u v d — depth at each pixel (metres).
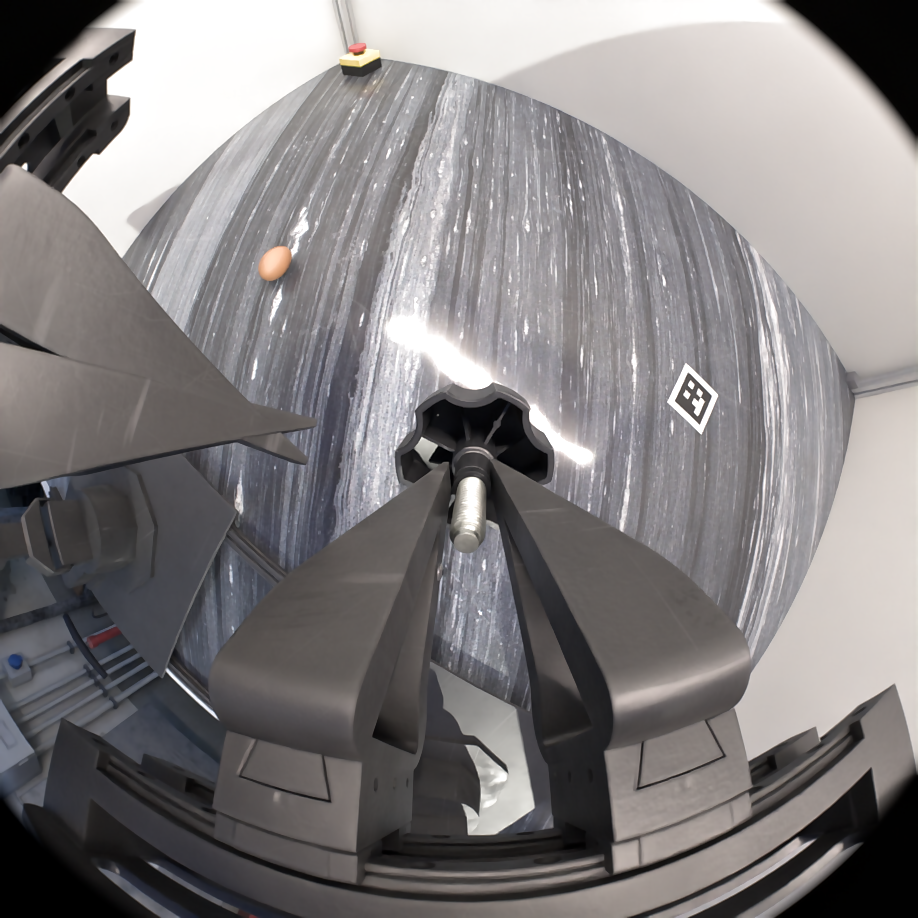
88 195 0.253
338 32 0.352
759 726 0.298
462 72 0.435
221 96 0.326
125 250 0.419
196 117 0.326
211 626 0.398
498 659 0.399
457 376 0.413
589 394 0.413
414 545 0.057
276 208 0.424
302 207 0.424
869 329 0.300
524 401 0.102
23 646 0.483
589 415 0.412
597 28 0.215
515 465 0.122
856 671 0.191
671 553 0.405
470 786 0.324
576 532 0.056
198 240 0.423
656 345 0.417
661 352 0.416
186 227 0.424
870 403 0.366
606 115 0.393
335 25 0.326
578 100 0.392
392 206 0.424
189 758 0.670
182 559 0.376
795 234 0.323
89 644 0.568
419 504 0.072
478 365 0.414
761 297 0.424
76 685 0.617
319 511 0.406
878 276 0.213
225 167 0.431
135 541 0.365
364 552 0.055
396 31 0.351
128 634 0.368
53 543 0.236
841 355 0.409
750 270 0.426
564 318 0.417
